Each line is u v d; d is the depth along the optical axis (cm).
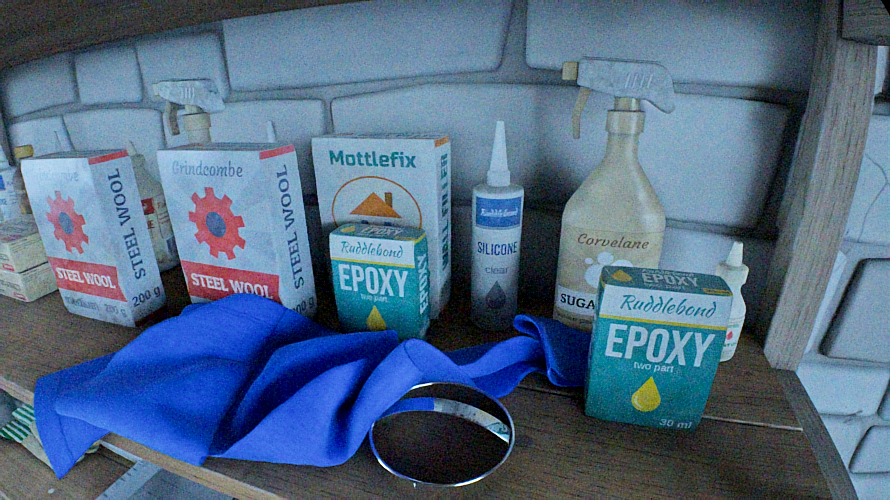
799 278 39.2
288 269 44.0
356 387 33.9
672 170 44.6
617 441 32.6
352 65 51.5
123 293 47.4
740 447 31.0
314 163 46.9
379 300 42.9
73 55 66.4
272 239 41.5
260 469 30.9
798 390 39.4
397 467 31.1
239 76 56.7
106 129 68.3
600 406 34.3
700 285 29.9
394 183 44.9
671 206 46.0
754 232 44.8
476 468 30.9
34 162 44.3
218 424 33.9
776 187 42.5
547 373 36.3
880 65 33.8
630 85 36.3
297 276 45.5
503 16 44.6
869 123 32.4
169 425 31.2
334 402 32.6
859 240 40.7
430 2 46.0
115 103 66.7
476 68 47.5
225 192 41.3
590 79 37.0
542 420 35.1
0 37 38.5
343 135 46.9
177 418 32.2
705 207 44.8
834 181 35.2
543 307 52.1
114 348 45.5
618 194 39.3
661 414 33.0
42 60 67.6
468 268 56.4
